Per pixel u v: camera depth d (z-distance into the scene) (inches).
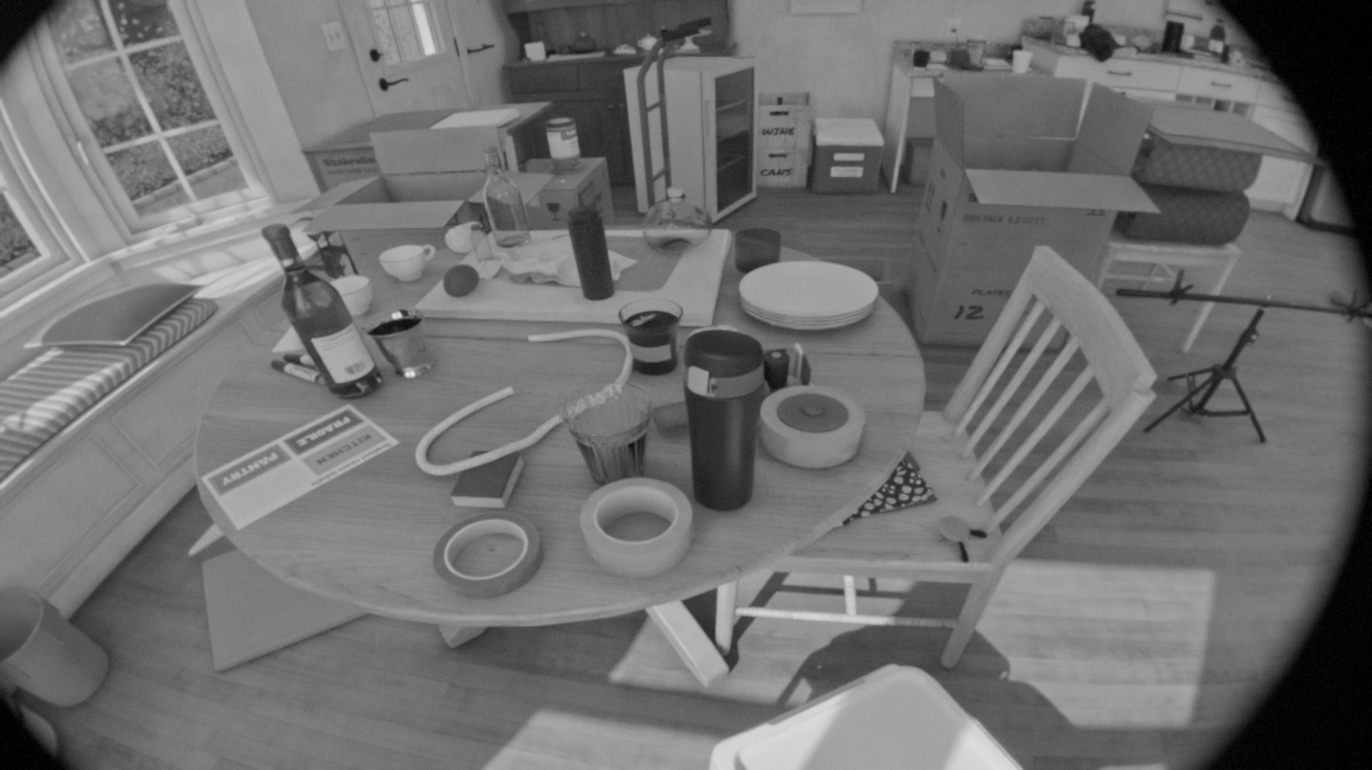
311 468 30.16
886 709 30.33
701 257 45.55
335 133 89.56
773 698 45.51
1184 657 43.57
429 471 28.78
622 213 134.98
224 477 30.00
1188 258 69.18
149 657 50.93
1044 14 119.23
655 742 43.36
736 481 24.52
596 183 90.18
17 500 50.21
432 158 72.21
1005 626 48.45
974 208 68.94
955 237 71.93
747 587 54.19
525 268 44.24
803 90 142.41
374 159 82.47
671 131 116.11
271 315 81.74
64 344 62.11
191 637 52.77
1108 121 66.74
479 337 39.90
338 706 46.91
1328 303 85.35
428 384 35.69
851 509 25.78
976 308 78.19
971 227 70.63
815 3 125.09
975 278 75.16
